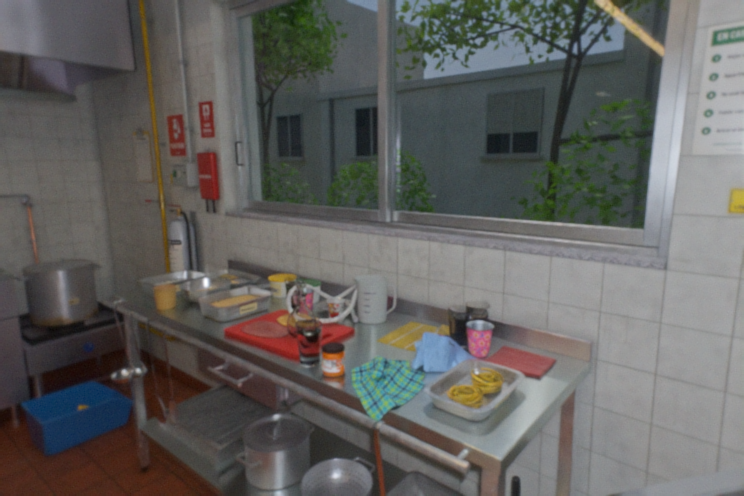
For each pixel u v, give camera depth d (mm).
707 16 1148
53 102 3311
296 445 1836
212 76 2490
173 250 2726
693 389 1275
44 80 3242
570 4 6234
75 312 2978
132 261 3476
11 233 3213
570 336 1443
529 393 1218
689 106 1191
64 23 2416
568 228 1545
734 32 1119
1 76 2968
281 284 2063
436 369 1337
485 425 1074
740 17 1112
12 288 2594
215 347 1640
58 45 2405
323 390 1287
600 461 1462
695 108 1185
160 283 2222
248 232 2489
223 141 2549
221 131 2533
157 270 3238
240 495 1807
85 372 3420
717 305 1214
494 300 1611
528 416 1111
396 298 1853
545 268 1481
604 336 1398
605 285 1375
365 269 1981
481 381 1208
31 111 3224
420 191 5947
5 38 2251
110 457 2446
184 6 2557
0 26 2234
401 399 1187
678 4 1285
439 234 1778
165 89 2816
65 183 3413
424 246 1767
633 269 1322
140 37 2909
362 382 1271
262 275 2412
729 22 1124
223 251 2672
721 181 1172
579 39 6330
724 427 1245
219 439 2041
